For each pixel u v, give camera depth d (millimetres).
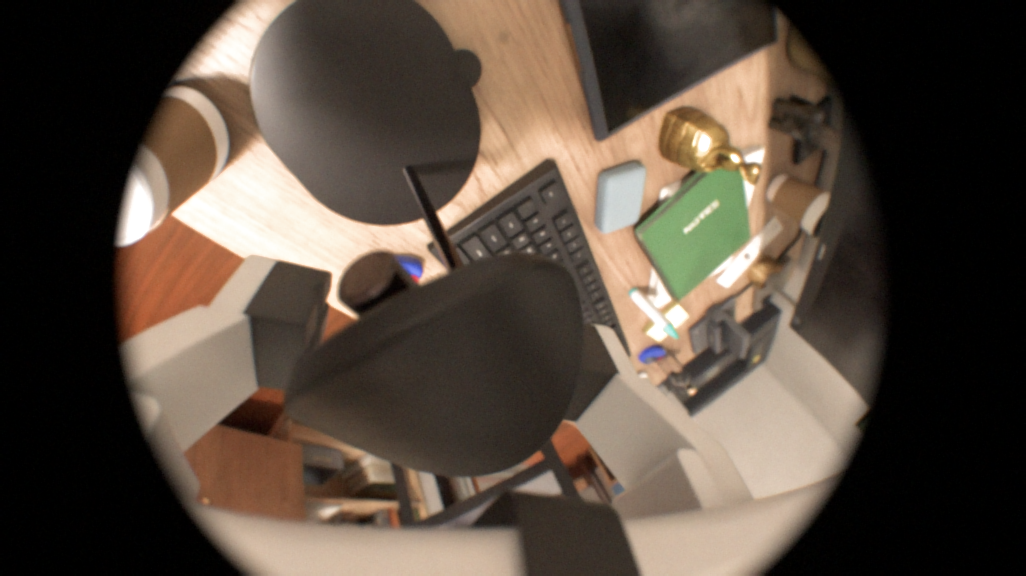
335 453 1635
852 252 302
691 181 371
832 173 501
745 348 671
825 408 1060
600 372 67
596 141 303
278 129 194
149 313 926
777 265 599
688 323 668
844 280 339
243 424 1414
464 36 213
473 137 248
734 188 396
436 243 175
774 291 732
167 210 130
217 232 228
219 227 227
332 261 283
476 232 304
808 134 333
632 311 541
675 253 435
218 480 949
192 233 855
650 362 674
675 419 61
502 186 301
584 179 332
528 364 53
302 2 157
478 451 60
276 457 1197
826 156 491
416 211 268
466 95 226
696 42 267
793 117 344
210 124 163
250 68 177
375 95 204
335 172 225
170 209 133
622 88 272
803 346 976
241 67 174
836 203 287
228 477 987
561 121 282
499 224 304
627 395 66
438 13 199
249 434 1163
